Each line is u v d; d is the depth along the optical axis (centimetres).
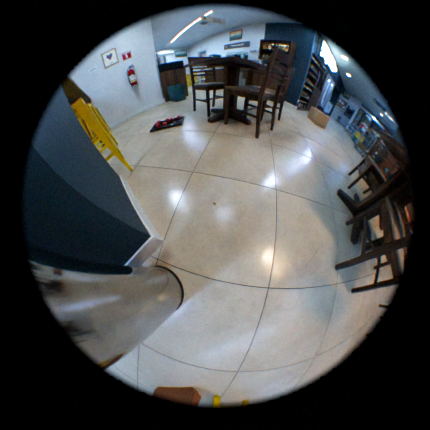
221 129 107.3
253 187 71.3
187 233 57.9
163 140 100.6
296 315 34.3
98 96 80.5
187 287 45.3
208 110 117.2
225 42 139.9
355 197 66.4
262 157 85.7
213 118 112.3
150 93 163.4
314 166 85.6
